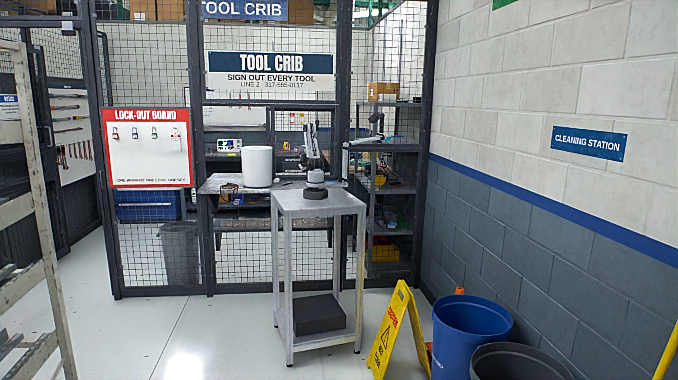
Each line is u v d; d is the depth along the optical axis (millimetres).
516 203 1987
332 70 2968
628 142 1308
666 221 1171
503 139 2101
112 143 2870
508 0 2016
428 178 3246
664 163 1176
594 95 1456
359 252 2399
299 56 2915
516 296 1990
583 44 1504
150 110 2852
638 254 1272
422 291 3416
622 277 1337
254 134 5644
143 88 5313
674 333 1074
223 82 2890
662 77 1175
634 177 1287
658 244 1198
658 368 1101
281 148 5738
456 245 2714
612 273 1381
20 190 3291
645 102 1238
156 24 5152
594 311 1465
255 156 2784
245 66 2883
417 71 3480
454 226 2744
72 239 4265
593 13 1447
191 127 2913
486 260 2298
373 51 5190
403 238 3973
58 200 3811
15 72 1546
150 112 2855
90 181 4963
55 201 4181
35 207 1678
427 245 3285
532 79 1837
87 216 4630
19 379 1548
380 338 2354
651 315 1221
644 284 1249
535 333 1831
